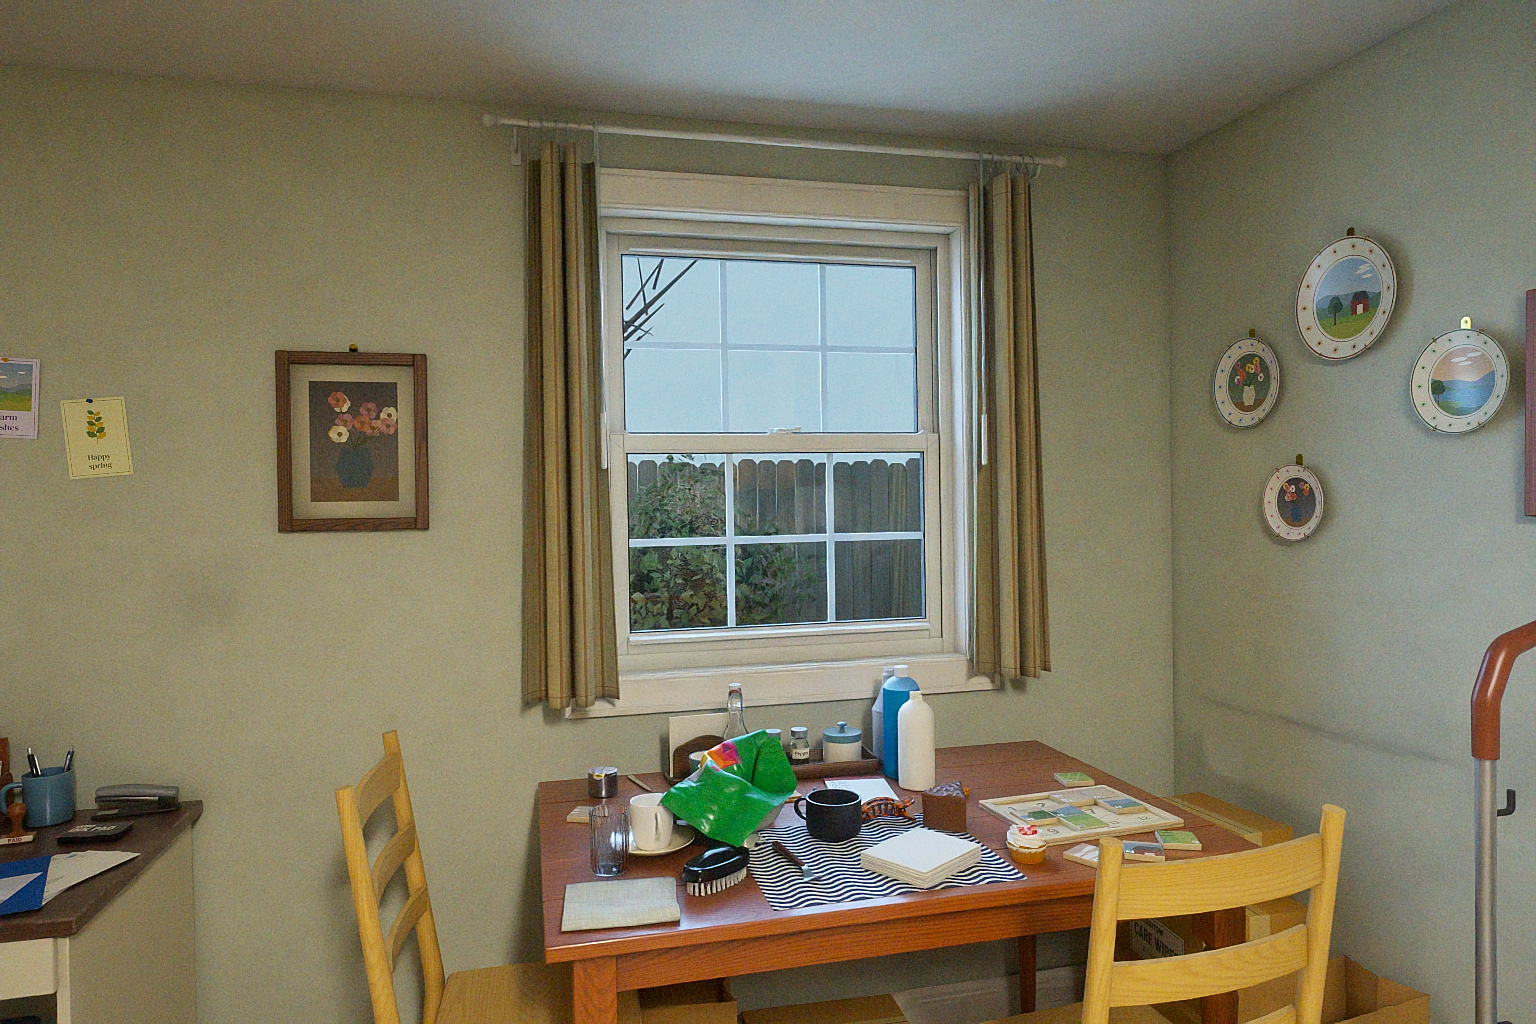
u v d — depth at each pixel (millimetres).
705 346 2375
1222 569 2372
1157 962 1247
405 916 1727
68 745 1951
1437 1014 1829
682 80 2035
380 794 1733
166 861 1841
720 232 2322
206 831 2013
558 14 1749
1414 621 1860
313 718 2060
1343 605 2022
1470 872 1759
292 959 2055
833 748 2123
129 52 1868
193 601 2002
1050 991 2471
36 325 1929
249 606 2028
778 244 2403
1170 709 2563
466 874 2138
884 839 1707
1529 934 1657
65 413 1941
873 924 1494
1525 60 1634
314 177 2048
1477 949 1339
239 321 2017
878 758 2118
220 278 2008
